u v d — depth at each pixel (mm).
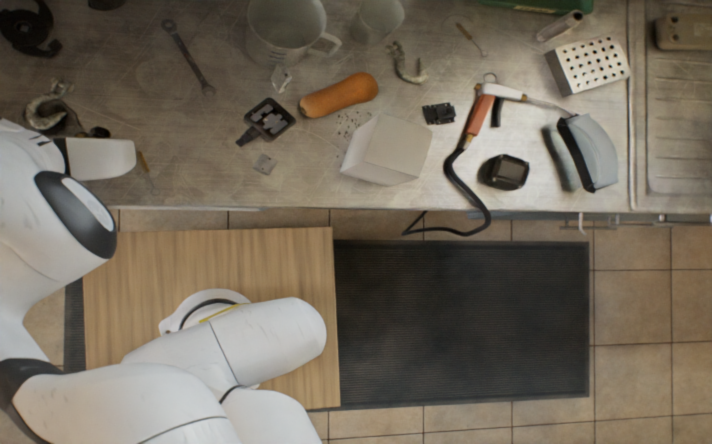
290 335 778
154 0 1039
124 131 1024
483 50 1172
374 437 2013
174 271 1119
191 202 1045
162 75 1039
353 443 1996
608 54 1188
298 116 1089
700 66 1289
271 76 1080
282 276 1162
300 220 1975
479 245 2107
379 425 2017
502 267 2123
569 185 1206
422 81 1130
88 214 589
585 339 2190
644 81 1250
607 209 1224
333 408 1982
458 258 2088
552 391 2155
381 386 2017
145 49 1034
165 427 470
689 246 2299
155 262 1112
